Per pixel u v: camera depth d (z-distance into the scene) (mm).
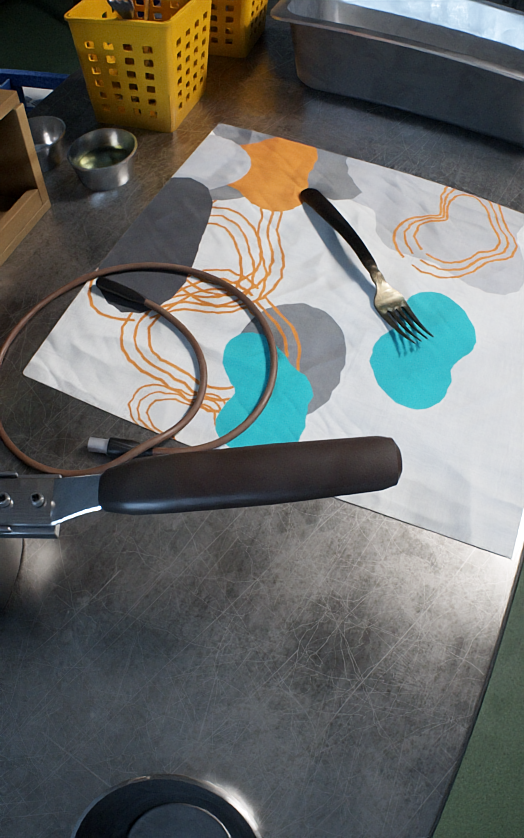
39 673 367
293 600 394
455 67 547
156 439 425
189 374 468
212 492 305
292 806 335
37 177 515
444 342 486
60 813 327
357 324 492
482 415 456
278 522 417
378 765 346
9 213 509
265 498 302
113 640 379
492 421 454
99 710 359
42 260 522
